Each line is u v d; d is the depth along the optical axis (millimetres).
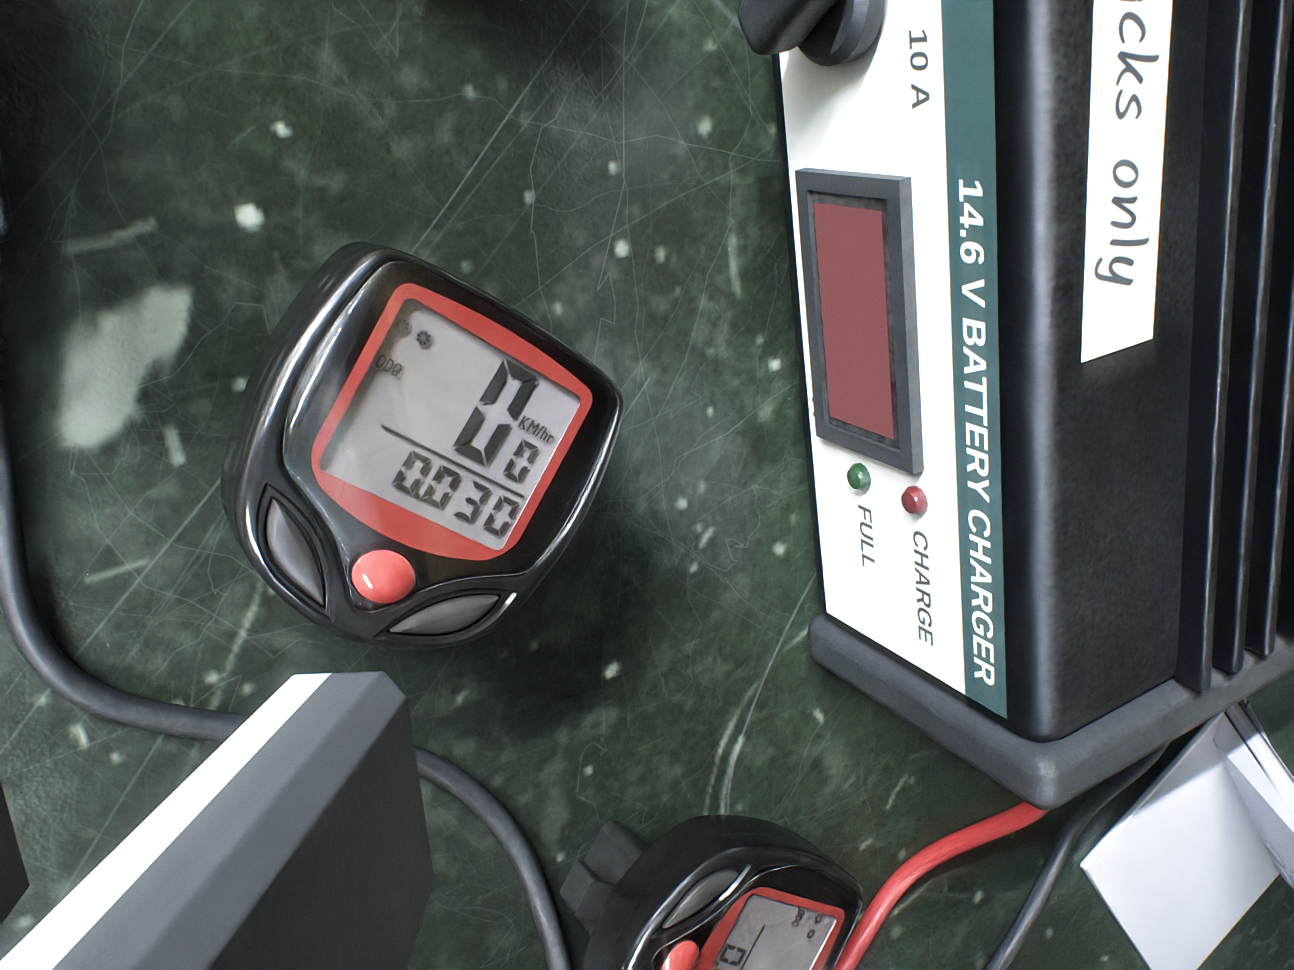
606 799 242
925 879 300
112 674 186
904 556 209
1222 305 176
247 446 155
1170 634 202
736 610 244
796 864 227
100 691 182
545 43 190
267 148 175
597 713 234
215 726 191
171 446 180
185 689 192
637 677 237
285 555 159
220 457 184
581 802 239
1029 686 193
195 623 190
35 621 173
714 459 230
